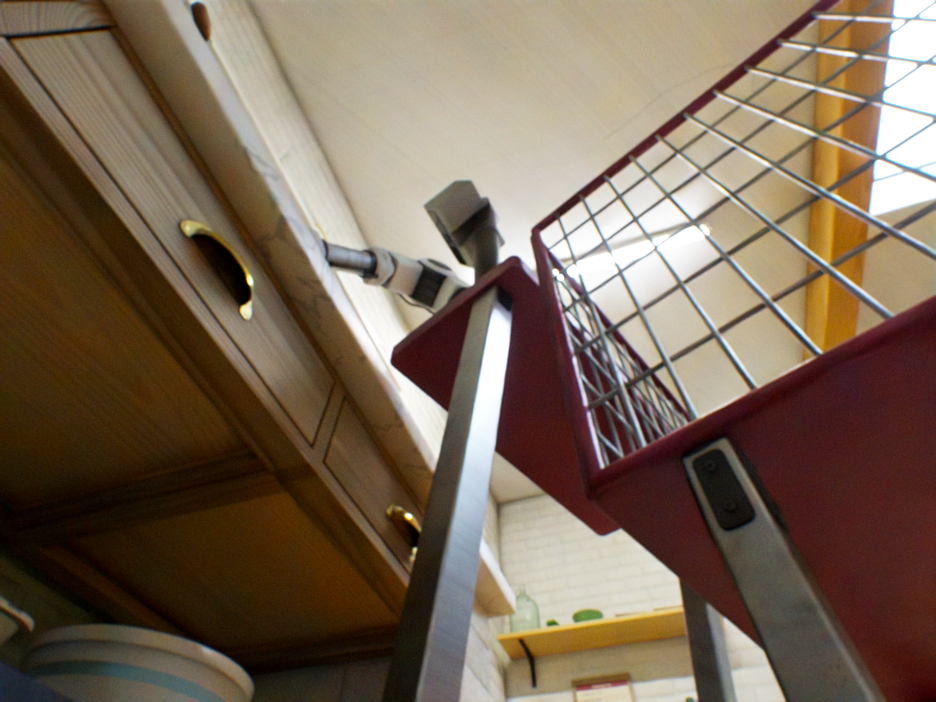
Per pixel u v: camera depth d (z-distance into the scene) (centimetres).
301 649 82.1
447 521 36.8
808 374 24.4
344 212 226.9
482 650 92.3
